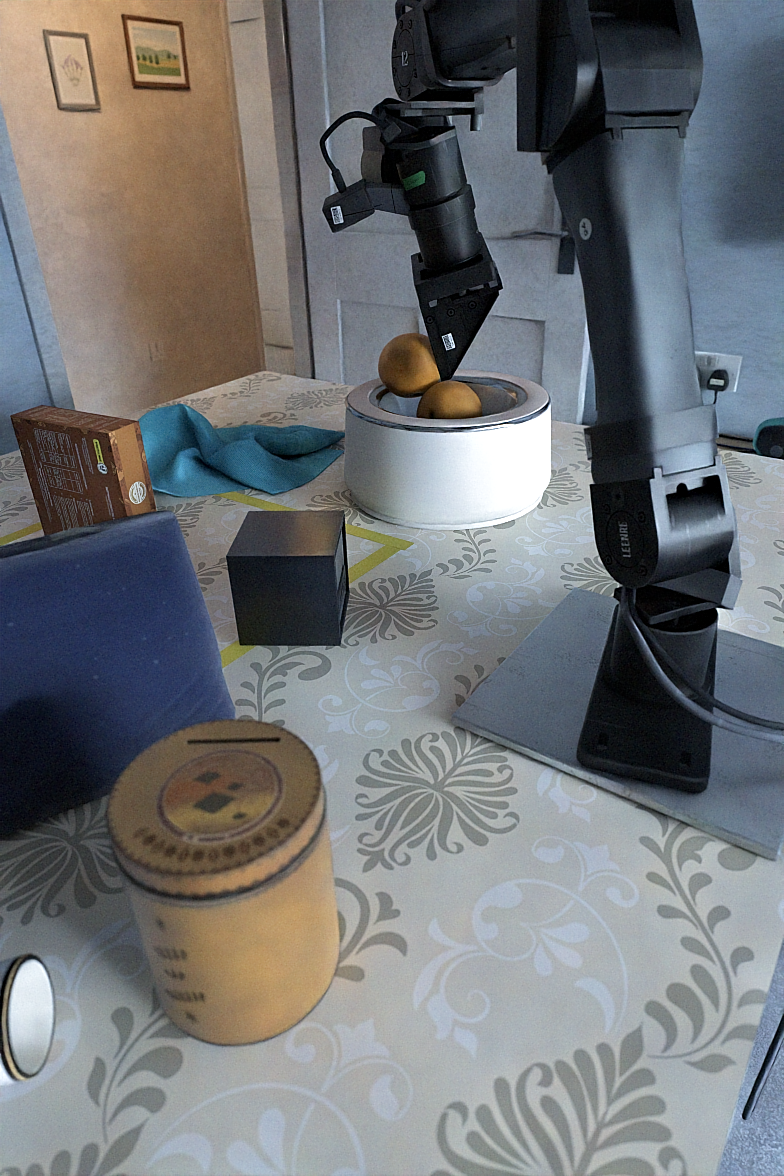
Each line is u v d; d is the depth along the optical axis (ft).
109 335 11.517
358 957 1.186
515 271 6.048
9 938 1.232
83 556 1.362
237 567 1.822
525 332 6.267
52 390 5.440
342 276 7.043
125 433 2.192
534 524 2.520
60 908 1.279
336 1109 0.999
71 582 1.355
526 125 1.454
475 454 2.357
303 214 7.002
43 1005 1.103
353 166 6.541
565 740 1.564
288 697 1.757
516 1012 1.104
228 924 0.937
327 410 3.693
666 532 1.445
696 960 1.166
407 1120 0.985
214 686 1.537
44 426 2.257
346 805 1.462
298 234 7.262
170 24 10.876
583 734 1.530
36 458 2.347
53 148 10.084
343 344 7.433
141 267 11.643
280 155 7.046
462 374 2.849
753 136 5.285
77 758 1.409
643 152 1.365
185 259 12.253
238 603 1.874
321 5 6.076
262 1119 0.991
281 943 0.997
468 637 1.951
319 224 6.945
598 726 1.549
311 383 4.132
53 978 1.170
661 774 1.432
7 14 9.207
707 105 5.364
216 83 11.827
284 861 0.941
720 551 1.511
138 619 1.409
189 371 12.940
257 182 15.993
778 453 5.340
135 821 0.966
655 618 1.511
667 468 1.439
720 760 1.501
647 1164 0.935
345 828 1.413
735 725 1.438
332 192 6.755
